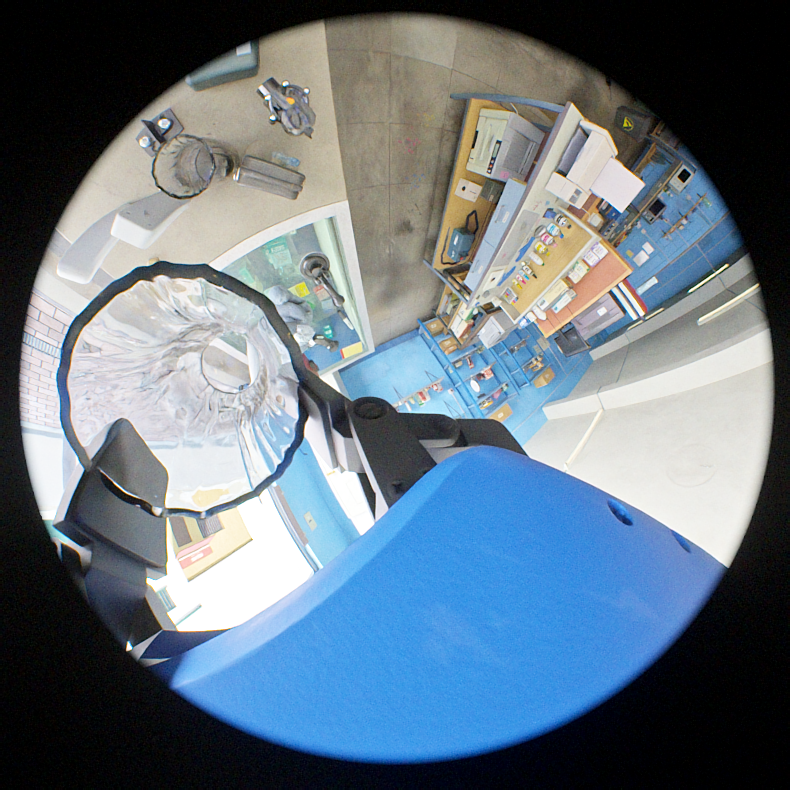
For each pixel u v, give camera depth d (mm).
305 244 563
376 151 473
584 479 944
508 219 605
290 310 397
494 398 2638
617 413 1157
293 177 120
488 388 2685
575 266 653
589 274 695
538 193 402
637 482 476
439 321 2680
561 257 755
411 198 855
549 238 691
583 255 572
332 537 1678
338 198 238
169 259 124
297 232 494
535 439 2288
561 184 290
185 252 140
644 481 428
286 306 388
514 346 2747
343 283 511
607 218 597
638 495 409
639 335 1640
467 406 2566
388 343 2858
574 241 601
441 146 498
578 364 2950
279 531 1261
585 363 2978
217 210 127
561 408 2175
